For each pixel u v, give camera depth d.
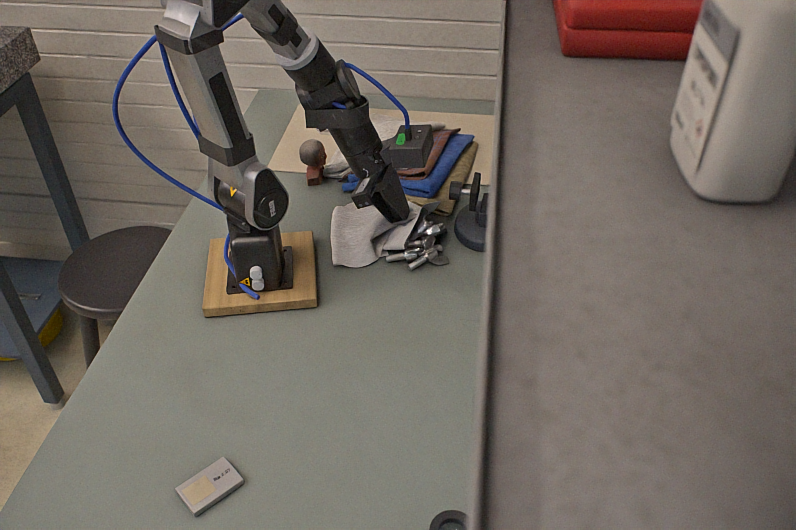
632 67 0.507
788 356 0.298
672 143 0.416
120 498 0.756
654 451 0.263
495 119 0.429
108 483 0.770
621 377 0.290
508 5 0.600
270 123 1.363
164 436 0.816
